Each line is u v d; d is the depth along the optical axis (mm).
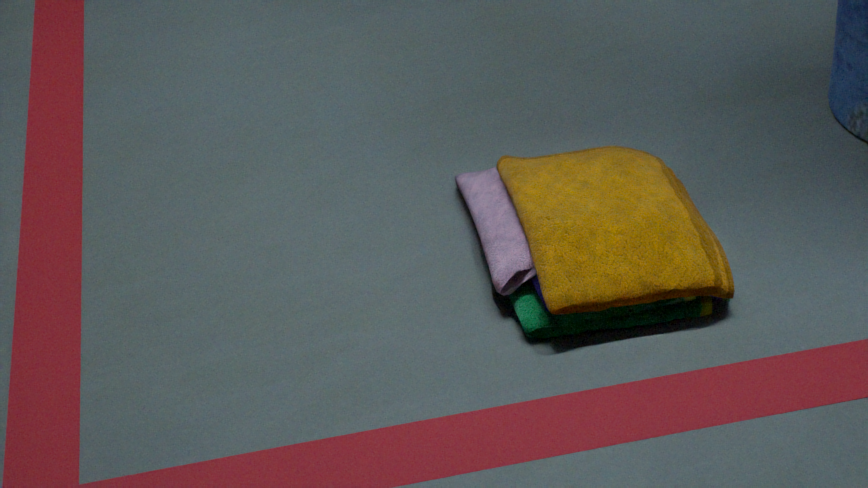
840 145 849
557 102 896
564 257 718
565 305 707
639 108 888
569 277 712
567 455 658
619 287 713
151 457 665
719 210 802
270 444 669
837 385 688
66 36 981
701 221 749
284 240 793
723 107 886
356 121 887
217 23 990
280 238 795
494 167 805
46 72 944
